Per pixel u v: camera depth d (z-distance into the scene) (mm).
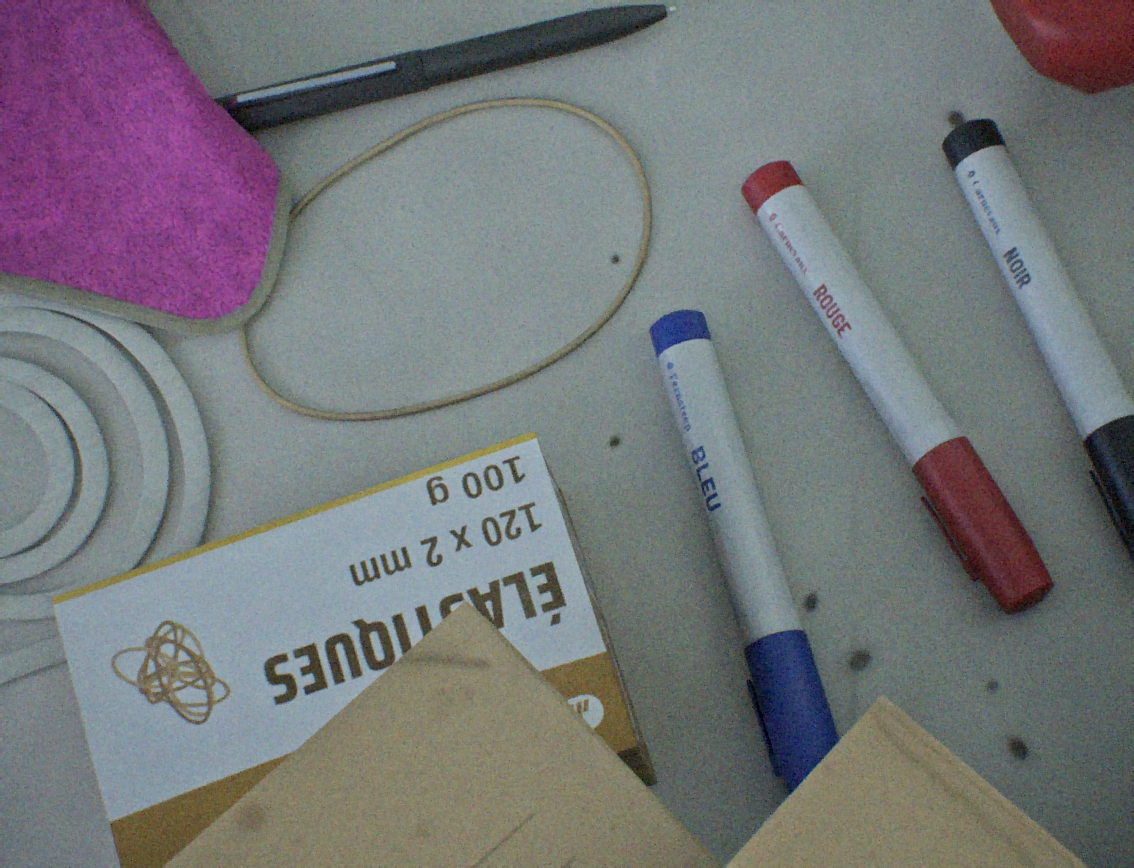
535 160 808
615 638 762
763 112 803
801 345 781
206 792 714
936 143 794
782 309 785
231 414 797
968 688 745
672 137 805
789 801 578
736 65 809
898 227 787
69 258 814
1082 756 736
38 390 804
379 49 826
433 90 819
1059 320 757
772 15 812
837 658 753
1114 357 768
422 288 801
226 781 715
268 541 733
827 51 807
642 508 772
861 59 804
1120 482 742
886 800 577
